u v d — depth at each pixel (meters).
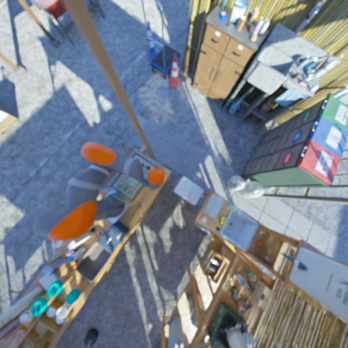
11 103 1.735
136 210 0.798
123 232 0.693
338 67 1.151
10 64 1.705
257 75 1.267
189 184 1.109
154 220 1.622
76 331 1.347
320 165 0.948
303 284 0.546
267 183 1.470
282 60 1.254
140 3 2.237
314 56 1.128
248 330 0.831
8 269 1.399
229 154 1.850
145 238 1.562
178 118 1.889
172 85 1.952
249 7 1.152
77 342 1.335
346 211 1.831
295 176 1.077
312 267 0.552
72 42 1.944
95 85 1.882
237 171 1.814
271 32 1.206
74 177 0.411
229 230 1.071
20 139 1.658
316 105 1.174
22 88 1.788
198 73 1.674
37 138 1.682
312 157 0.956
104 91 1.882
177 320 1.185
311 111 1.186
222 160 1.825
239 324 0.773
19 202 1.524
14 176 1.572
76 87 1.853
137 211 0.783
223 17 1.129
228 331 0.732
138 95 1.906
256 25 1.059
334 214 1.811
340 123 1.034
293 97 1.219
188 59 1.751
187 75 1.996
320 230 1.746
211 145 1.850
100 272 0.723
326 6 0.938
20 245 1.457
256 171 1.450
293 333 0.678
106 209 0.606
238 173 1.803
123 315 1.407
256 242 0.942
